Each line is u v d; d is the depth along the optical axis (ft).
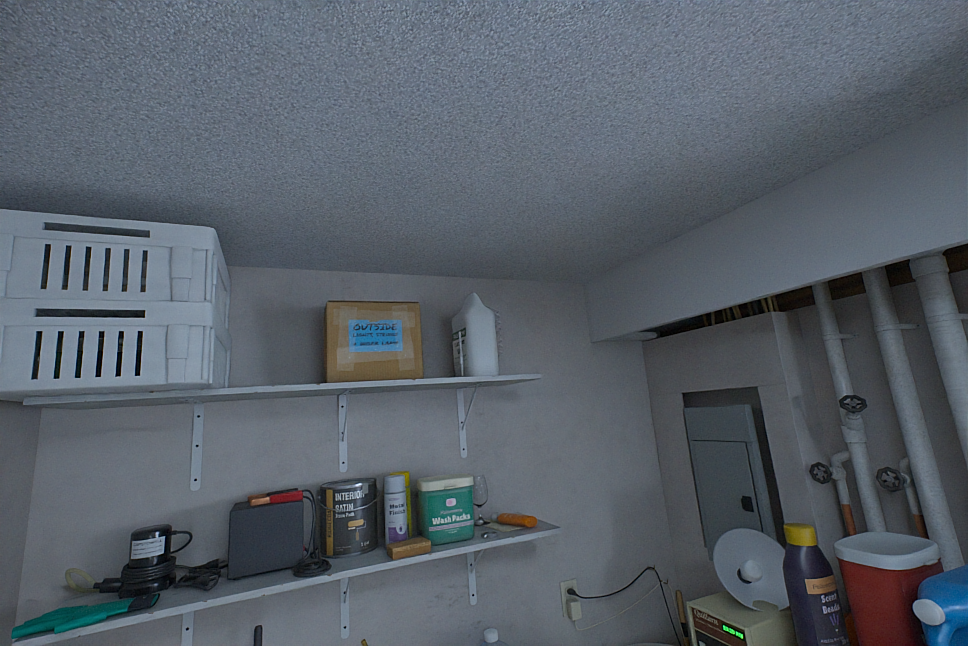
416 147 3.055
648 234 4.991
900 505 4.446
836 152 3.578
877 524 4.398
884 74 2.731
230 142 2.864
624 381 6.679
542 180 3.625
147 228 3.392
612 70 2.497
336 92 2.500
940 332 3.918
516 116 2.815
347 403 4.677
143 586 3.759
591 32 2.234
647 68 2.505
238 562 3.951
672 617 6.185
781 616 4.195
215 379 3.840
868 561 3.525
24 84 2.315
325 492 4.469
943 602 2.968
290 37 2.133
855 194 3.573
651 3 2.104
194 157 2.992
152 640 4.123
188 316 3.378
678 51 2.404
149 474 4.344
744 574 4.579
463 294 5.968
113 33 2.059
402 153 3.111
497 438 5.744
